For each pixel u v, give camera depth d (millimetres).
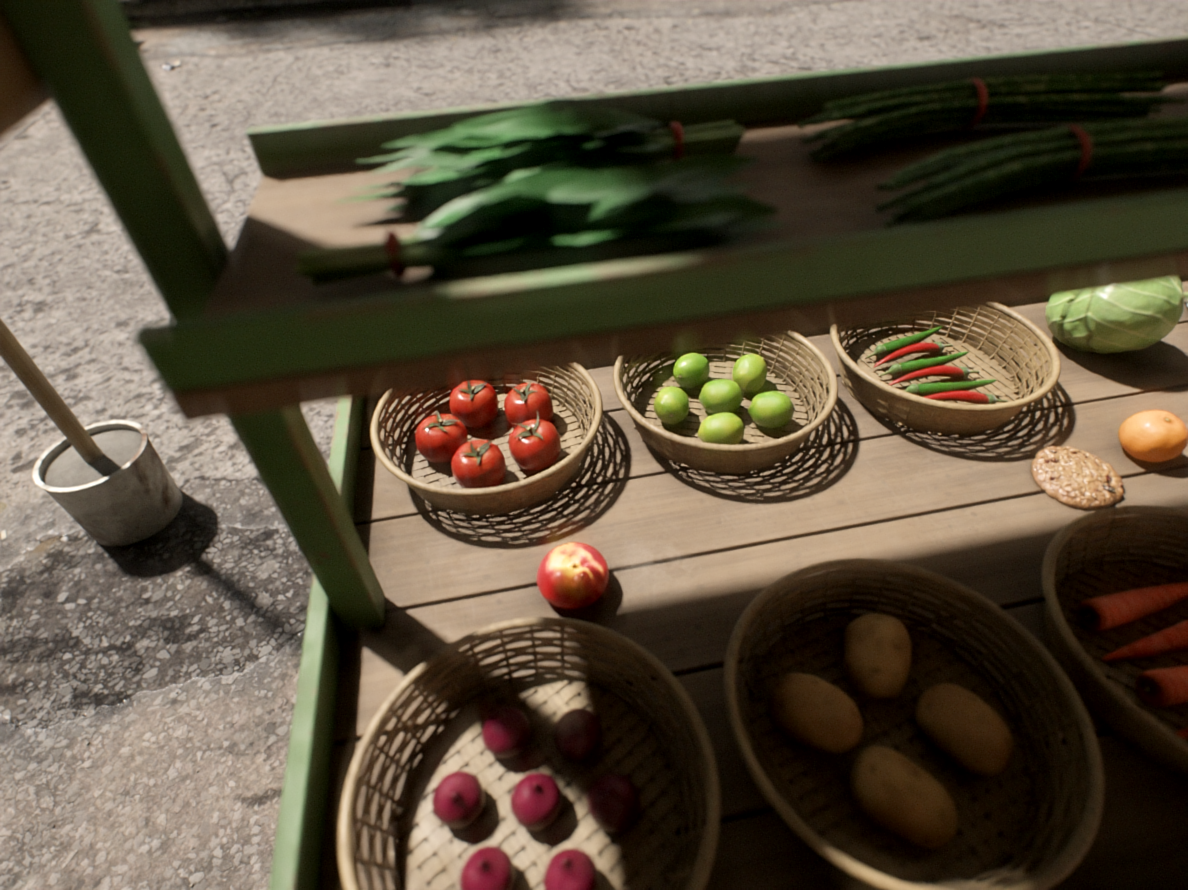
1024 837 475
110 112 314
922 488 730
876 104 444
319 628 579
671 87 489
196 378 291
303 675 548
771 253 305
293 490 493
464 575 669
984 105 460
